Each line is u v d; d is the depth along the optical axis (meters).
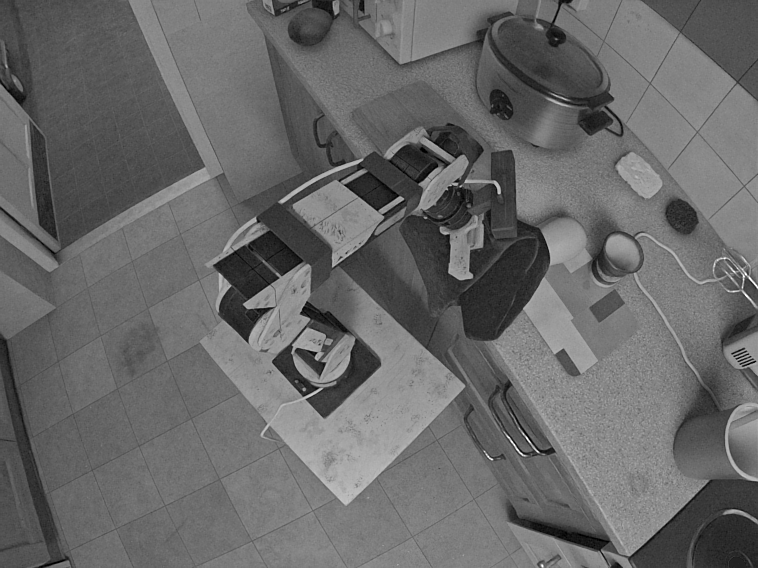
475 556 1.396
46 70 2.382
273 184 1.948
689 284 0.799
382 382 0.810
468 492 1.486
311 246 0.411
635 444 0.685
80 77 2.324
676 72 0.751
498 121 0.944
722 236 0.840
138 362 1.651
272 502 1.468
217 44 1.211
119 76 2.298
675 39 0.710
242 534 1.419
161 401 1.596
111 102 2.210
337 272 0.891
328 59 1.020
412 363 0.823
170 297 1.758
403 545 1.415
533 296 0.785
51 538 1.328
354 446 0.766
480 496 1.479
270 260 0.402
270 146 1.736
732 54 0.625
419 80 0.967
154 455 1.515
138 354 1.663
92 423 1.549
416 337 1.410
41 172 1.893
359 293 0.875
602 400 0.716
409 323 1.427
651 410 0.706
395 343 0.838
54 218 1.877
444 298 0.796
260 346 0.432
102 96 2.236
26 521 1.198
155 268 1.807
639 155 0.921
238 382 0.807
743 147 0.694
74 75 2.337
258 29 1.244
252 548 1.400
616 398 0.717
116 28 2.513
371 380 0.811
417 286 1.148
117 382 1.617
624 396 0.718
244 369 0.817
